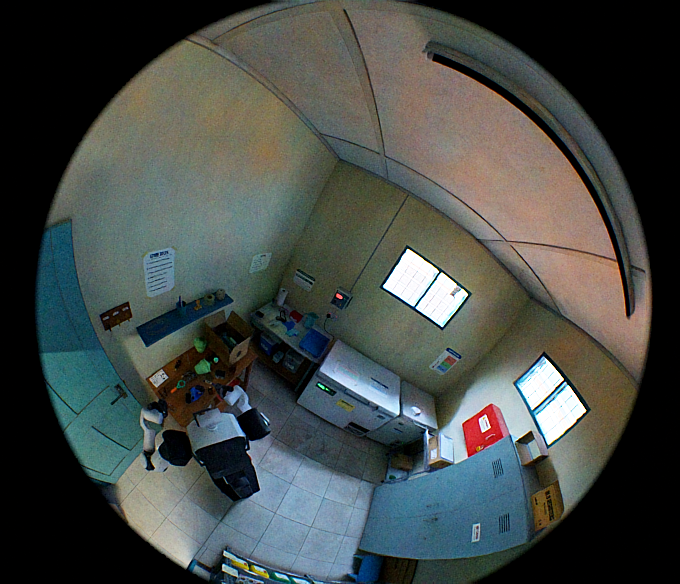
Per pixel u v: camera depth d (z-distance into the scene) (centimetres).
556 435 214.1
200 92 22.0
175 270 77.9
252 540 46.3
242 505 77.1
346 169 168.2
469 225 135.3
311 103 62.3
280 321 214.6
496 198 64.9
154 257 59.0
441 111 34.2
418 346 217.6
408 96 34.5
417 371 230.6
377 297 211.3
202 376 110.2
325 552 56.1
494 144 32.7
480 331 186.2
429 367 223.1
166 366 93.7
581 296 45.7
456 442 143.7
